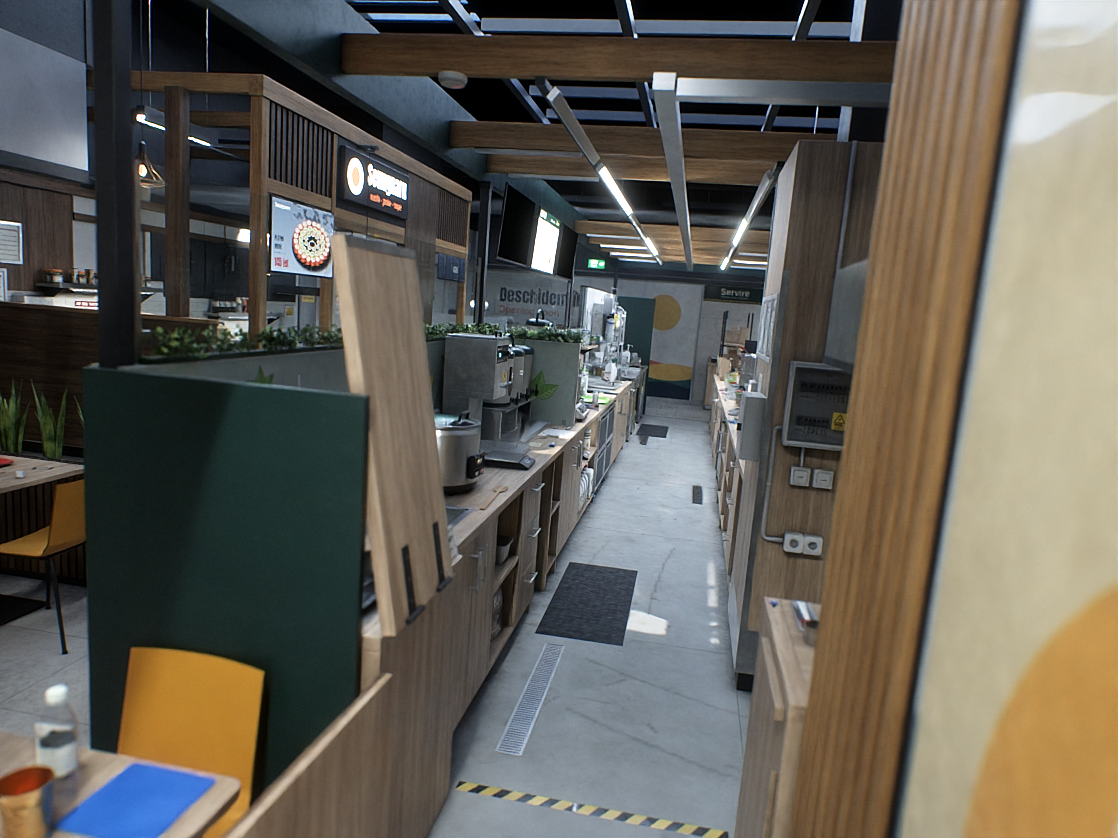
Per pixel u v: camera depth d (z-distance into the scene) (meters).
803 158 3.161
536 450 4.429
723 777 2.866
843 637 1.362
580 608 4.368
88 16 5.154
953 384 0.956
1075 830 0.587
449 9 6.479
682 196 4.871
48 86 4.915
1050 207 0.741
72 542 3.472
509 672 3.554
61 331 5.513
